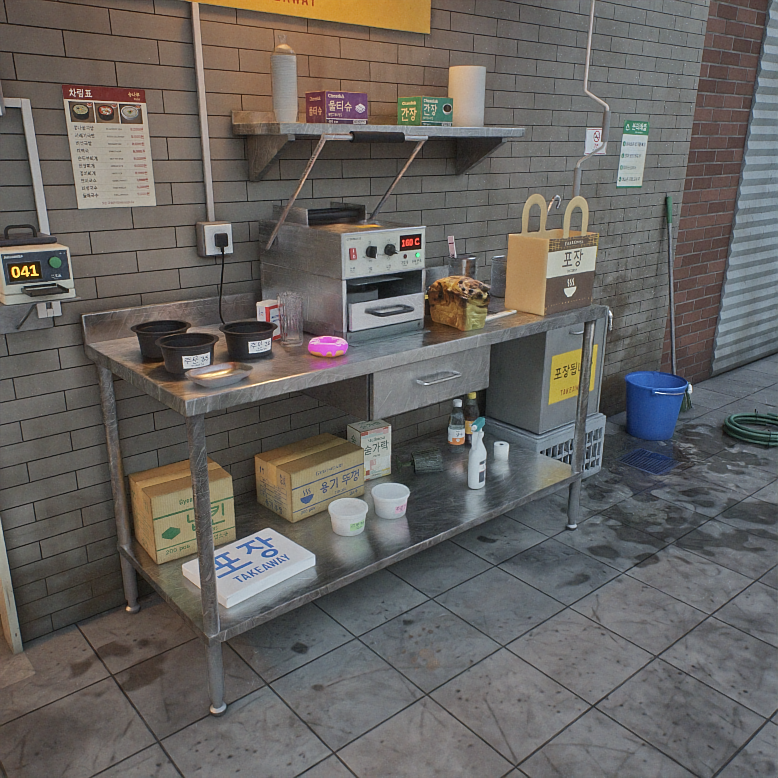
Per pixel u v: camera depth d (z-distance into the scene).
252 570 1.975
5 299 1.629
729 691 1.944
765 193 4.354
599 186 3.347
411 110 2.355
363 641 2.123
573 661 2.047
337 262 1.925
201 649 2.090
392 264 2.022
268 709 1.870
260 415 2.454
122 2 1.879
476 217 2.885
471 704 1.888
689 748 1.761
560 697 1.914
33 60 1.784
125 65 1.918
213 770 1.691
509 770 1.693
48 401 1.998
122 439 2.161
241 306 2.259
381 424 2.580
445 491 2.507
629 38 3.222
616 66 3.212
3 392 1.920
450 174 2.741
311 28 2.231
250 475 2.488
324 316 2.022
